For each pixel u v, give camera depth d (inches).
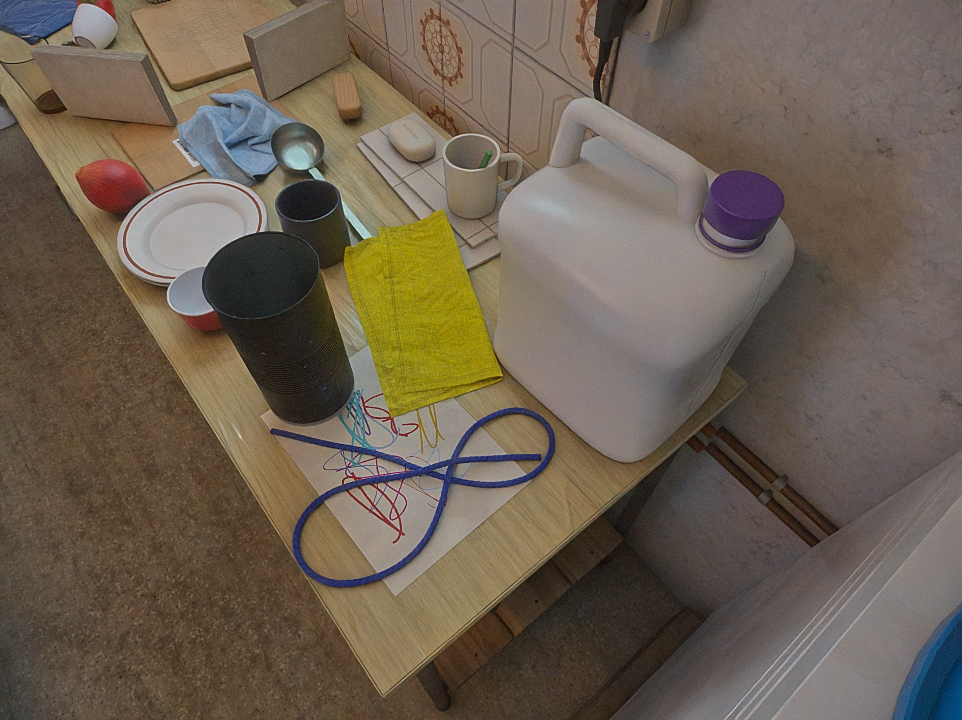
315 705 47.07
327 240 30.75
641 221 19.96
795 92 21.07
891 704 14.28
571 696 47.54
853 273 22.97
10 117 83.65
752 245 18.51
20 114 38.91
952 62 17.14
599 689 47.81
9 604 50.84
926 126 18.48
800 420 29.27
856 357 24.85
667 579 51.15
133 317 66.85
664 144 19.07
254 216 32.90
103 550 53.29
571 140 21.56
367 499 25.39
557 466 26.28
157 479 56.84
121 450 58.38
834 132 20.74
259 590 51.60
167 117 37.28
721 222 17.81
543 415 27.60
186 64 41.05
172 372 63.11
